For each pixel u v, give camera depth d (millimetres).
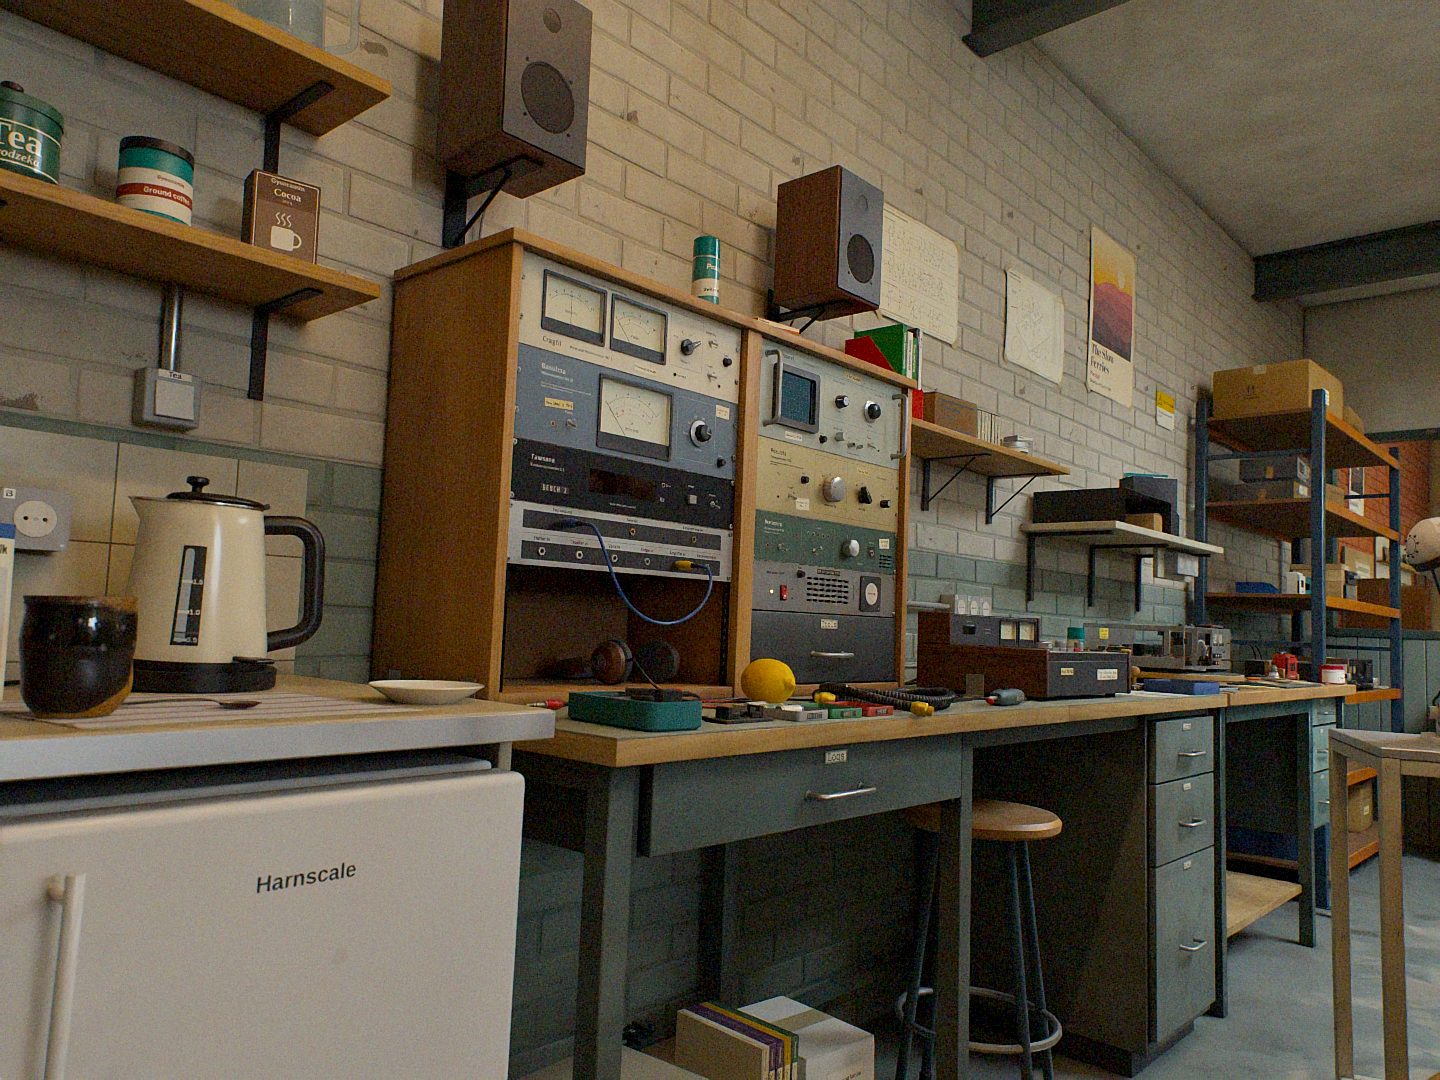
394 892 961
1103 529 3115
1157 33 3312
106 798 846
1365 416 5672
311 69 1363
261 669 1212
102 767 782
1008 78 3249
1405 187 4360
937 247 2903
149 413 1340
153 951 810
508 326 1419
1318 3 3147
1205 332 4639
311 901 903
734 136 2267
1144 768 2368
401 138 1659
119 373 1353
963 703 1895
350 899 929
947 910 1755
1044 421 3408
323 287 1367
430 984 988
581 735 1160
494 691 1389
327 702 1066
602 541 1444
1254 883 3455
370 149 1618
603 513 1559
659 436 1663
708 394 1739
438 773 1071
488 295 1457
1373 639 5563
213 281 1365
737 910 2228
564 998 1872
